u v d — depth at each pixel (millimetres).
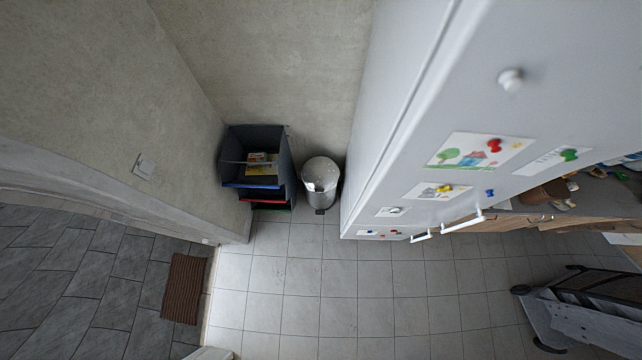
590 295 1178
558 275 1608
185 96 855
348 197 1259
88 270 1573
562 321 1285
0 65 334
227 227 1382
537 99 240
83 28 422
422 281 1628
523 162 409
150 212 699
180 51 755
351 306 1549
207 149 1092
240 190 1461
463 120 307
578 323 1211
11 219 1779
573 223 1360
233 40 731
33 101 358
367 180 708
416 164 459
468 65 213
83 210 616
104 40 461
